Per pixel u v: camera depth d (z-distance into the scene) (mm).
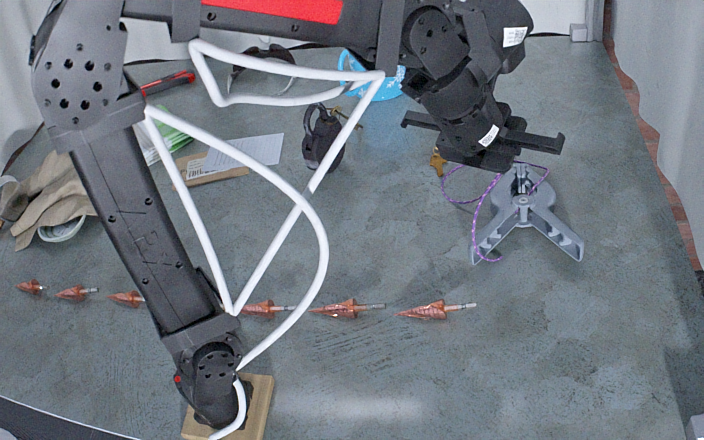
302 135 889
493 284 633
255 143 870
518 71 1042
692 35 655
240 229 707
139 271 343
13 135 856
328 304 607
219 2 321
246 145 862
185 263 370
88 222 704
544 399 506
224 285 385
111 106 279
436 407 500
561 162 817
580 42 1137
